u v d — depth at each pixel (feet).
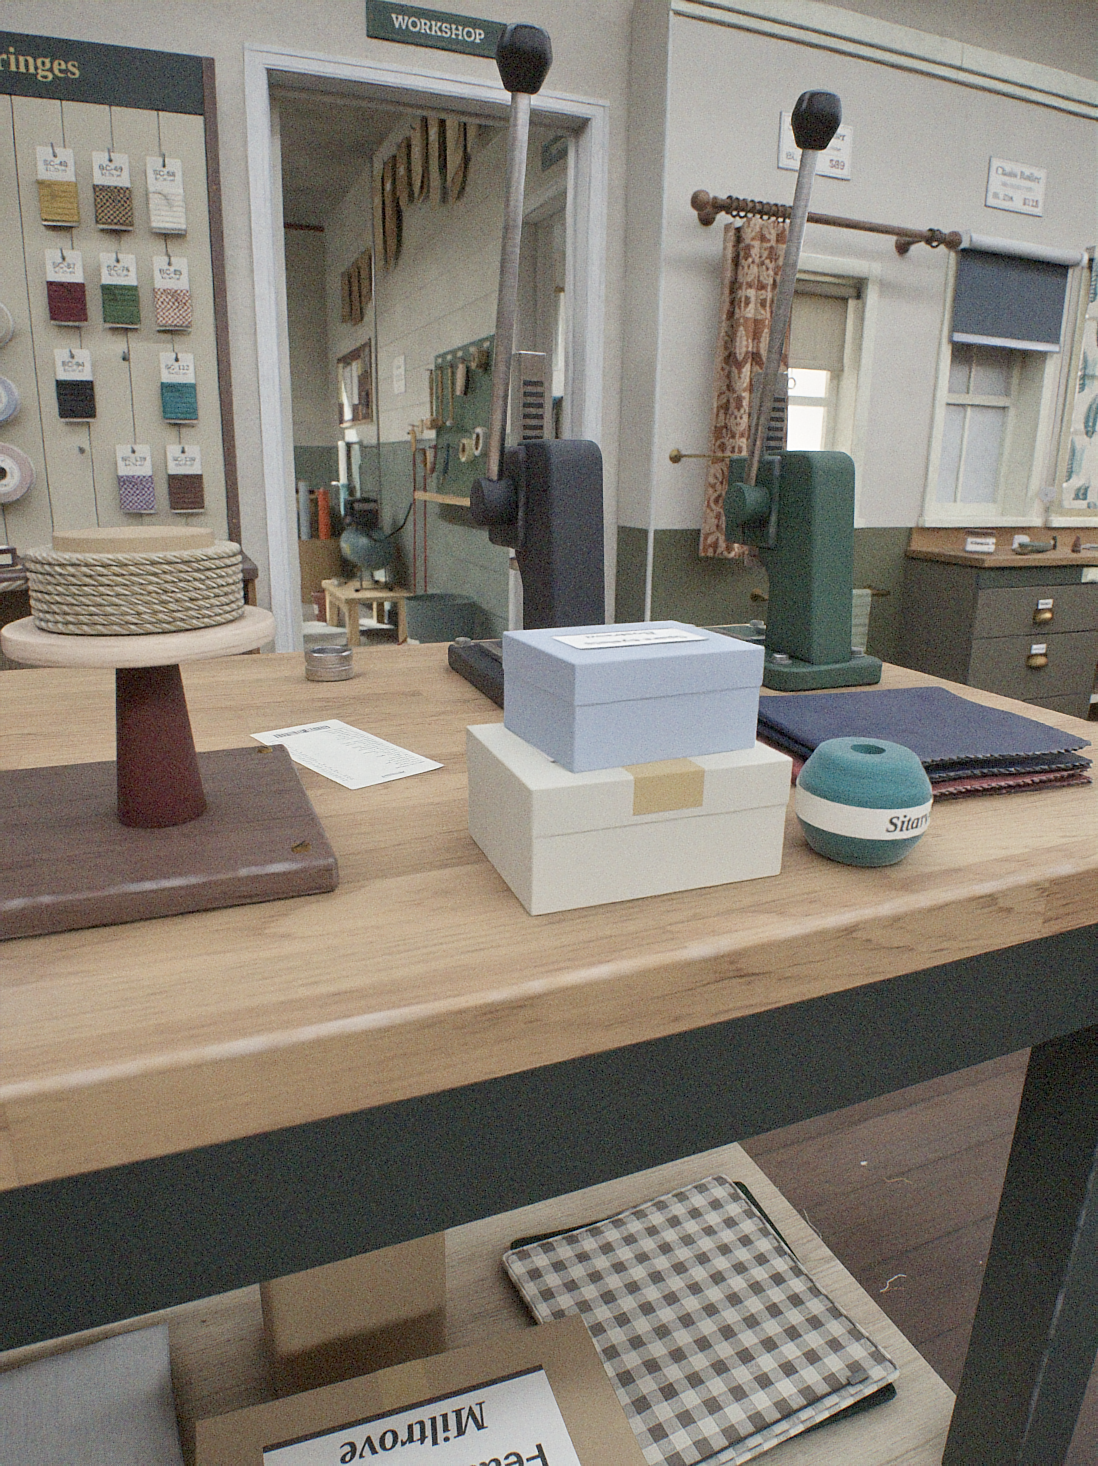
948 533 10.188
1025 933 1.494
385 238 18.444
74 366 7.010
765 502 2.742
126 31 6.802
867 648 10.202
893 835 1.444
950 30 9.456
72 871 1.302
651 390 8.497
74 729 2.194
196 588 1.335
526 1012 1.149
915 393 9.589
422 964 1.191
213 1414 2.754
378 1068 1.088
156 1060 0.990
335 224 23.044
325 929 1.275
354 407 22.523
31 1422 2.434
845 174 8.619
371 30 7.414
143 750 1.436
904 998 1.725
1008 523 10.398
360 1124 1.336
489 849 1.493
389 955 1.211
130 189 6.835
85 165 6.764
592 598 2.391
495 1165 1.451
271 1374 2.892
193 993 1.114
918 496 9.945
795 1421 2.690
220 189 7.133
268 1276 1.342
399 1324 2.856
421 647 3.220
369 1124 1.342
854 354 9.264
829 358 9.284
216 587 1.374
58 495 7.268
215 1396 2.812
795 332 9.061
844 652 2.730
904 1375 2.909
